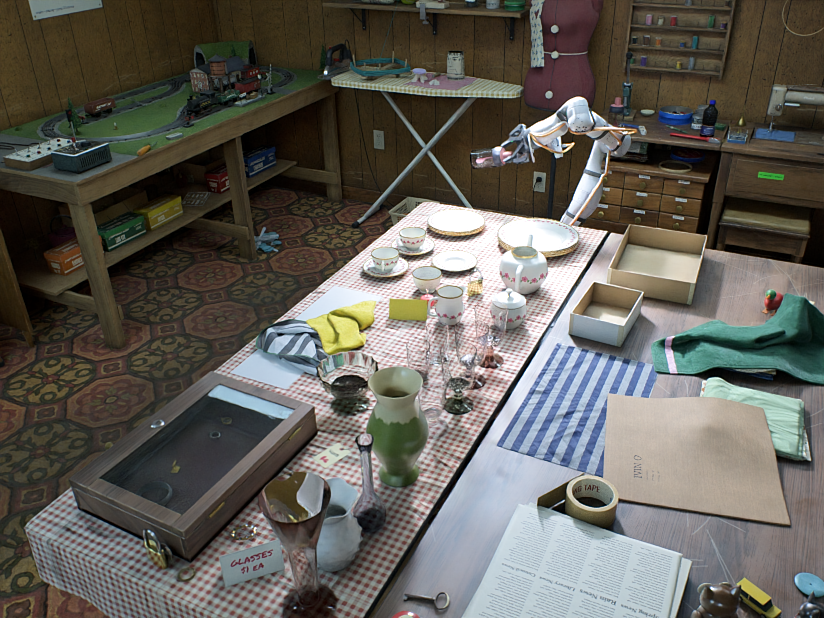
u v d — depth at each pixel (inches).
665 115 139.21
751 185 128.48
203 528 52.90
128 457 58.01
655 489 57.85
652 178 136.68
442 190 176.98
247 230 156.15
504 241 94.12
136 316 140.40
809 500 56.78
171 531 51.74
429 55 162.77
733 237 132.97
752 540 53.49
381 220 177.62
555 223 98.95
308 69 177.85
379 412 55.82
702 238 92.16
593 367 72.50
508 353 74.95
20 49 138.56
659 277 82.66
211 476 59.33
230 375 72.48
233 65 165.80
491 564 50.81
